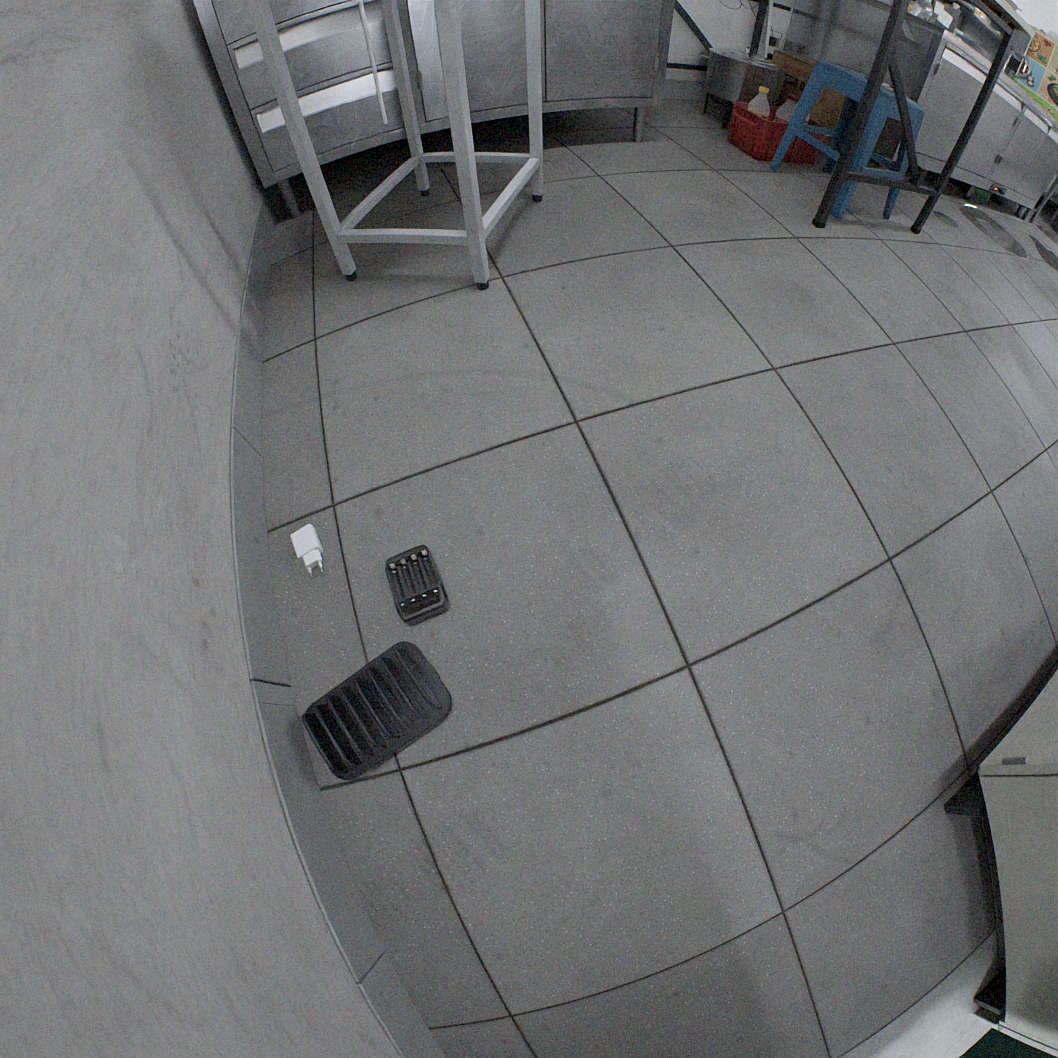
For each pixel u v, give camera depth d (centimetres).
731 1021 37.4
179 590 39.3
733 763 53.1
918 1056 26.0
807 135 92.5
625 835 50.1
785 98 116.5
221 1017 15.4
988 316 91.8
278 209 106.0
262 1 26.6
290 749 49.1
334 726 51.0
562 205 97.4
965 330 87.3
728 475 68.5
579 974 42.2
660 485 67.8
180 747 30.6
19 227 15.3
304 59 58.8
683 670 58.0
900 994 34.4
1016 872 30.1
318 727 51.0
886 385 76.9
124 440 34.3
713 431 71.5
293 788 45.5
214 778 33.3
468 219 68.3
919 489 68.0
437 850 49.2
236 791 35.6
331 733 48.8
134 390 36.9
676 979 41.3
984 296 96.3
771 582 62.2
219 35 41.5
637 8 67.8
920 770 50.4
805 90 82.0
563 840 49.9
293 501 67.3
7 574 16.6
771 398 74.3
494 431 71.4
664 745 54.4
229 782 35.3
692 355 77.6
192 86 44.4
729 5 95.9
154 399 41.0
